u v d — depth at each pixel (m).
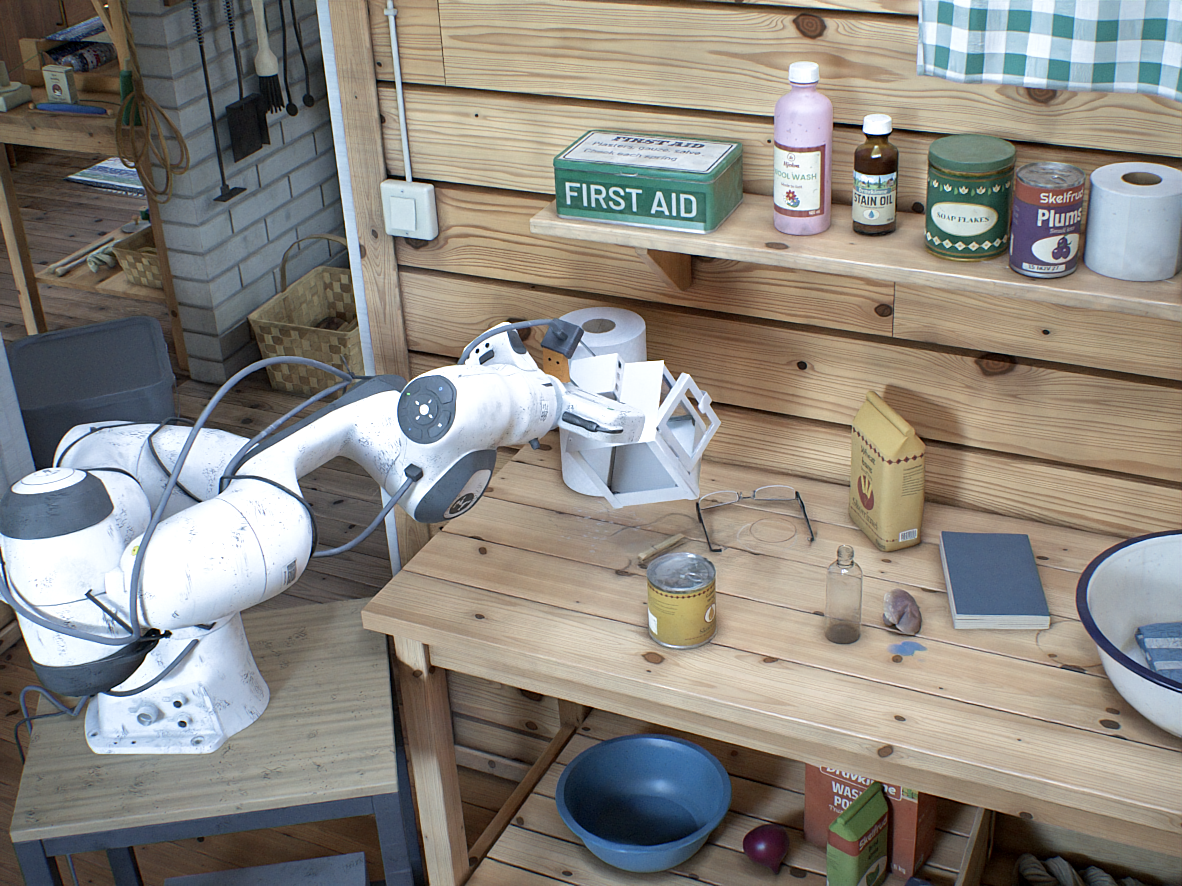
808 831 2.279
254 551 1.482
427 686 2.056
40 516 1.424
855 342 2.097
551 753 2.510
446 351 2.402
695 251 1.937
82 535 1.442
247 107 3.957
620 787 2.381
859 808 2.113
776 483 2.220
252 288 4.177
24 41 4.224
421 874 2.373
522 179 2.199
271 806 1.822
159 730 1.907
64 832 1.796
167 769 1.868
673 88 2.036
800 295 2.099
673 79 2.030
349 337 3.928
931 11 1.464
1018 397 2.033
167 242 4.004
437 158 2.243
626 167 1.947
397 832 1.868
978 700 1.793
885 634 1.908
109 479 1.649
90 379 3.499
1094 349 1.958
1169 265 1.760
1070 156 1.857
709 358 2.206
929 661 1.859
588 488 2.210
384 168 2.282
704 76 2.009
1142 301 1.726
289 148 4.214
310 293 4.271
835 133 1.970
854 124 1.971
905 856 2.194
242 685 1.920
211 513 1.483
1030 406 2.031
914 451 1.993
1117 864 2.166
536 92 2.125
